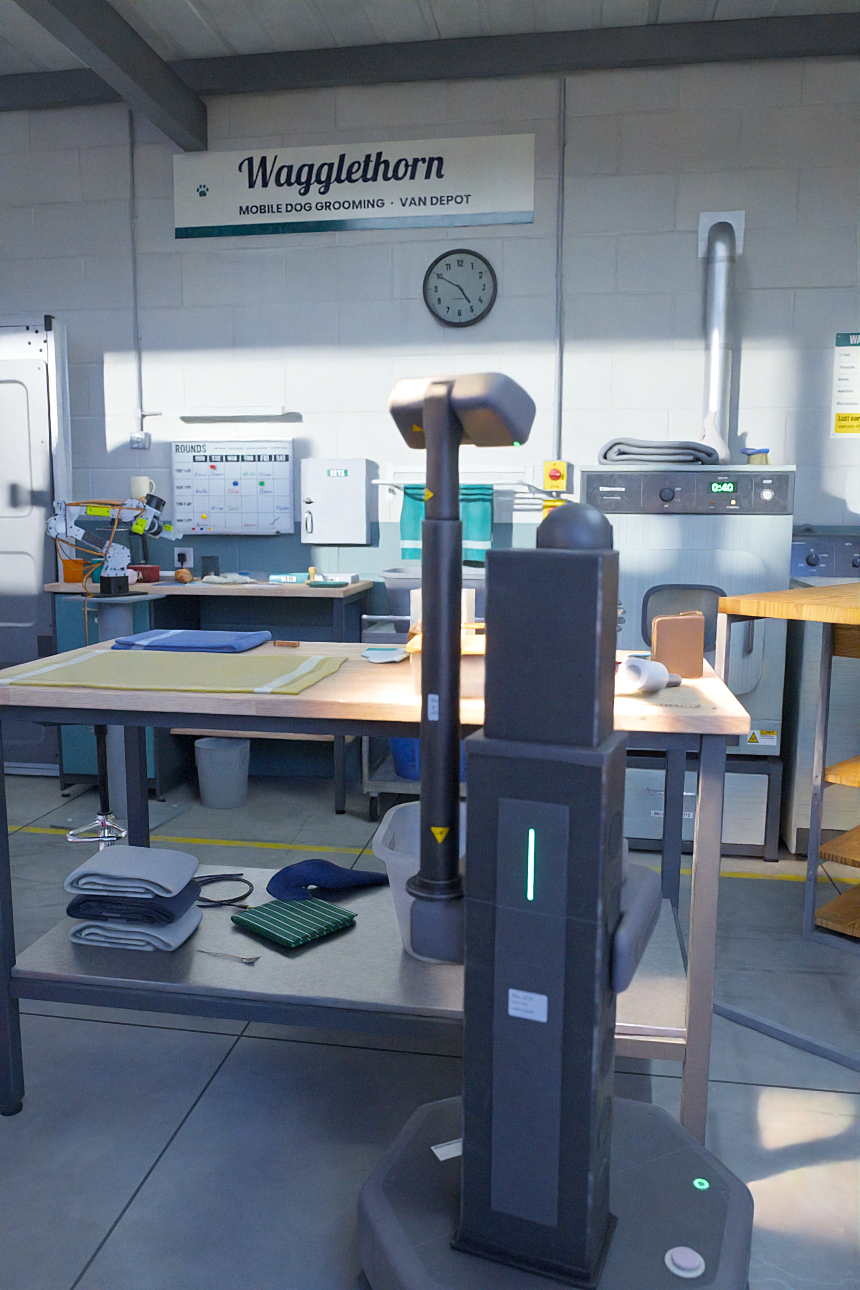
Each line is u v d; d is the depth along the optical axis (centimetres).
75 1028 221.7
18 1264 151.3
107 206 412.0
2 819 182.8
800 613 205.5
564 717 110.2
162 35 364.9
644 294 381.4
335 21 353.3
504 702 112.8
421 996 177.1
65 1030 220.8
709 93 367.4
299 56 376.0
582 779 108.7
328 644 230.7
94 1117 189.0
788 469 310.9
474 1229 121.6
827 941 265.1
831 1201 166.3
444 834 124.6
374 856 334.1
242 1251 154.8
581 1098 113.6
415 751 370.6
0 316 426.7
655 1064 208.5
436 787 123.8
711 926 160.8
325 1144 181.6
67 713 175.6
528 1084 115.8
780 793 326.0
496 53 364.0
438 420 117.9
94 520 432.6
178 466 420.9
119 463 426.8
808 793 324.0
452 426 118.5
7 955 185.4
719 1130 186.0
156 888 193.6
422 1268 118.9
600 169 377.6
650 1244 122.8
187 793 406.8
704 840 159.0
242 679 180.5
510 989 115.1
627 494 320.0
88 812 376.2
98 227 413.9
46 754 424.4
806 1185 170.4
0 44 369.9
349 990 179.2
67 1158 176.8
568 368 389.9
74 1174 172.5
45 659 205.8
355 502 403.7
